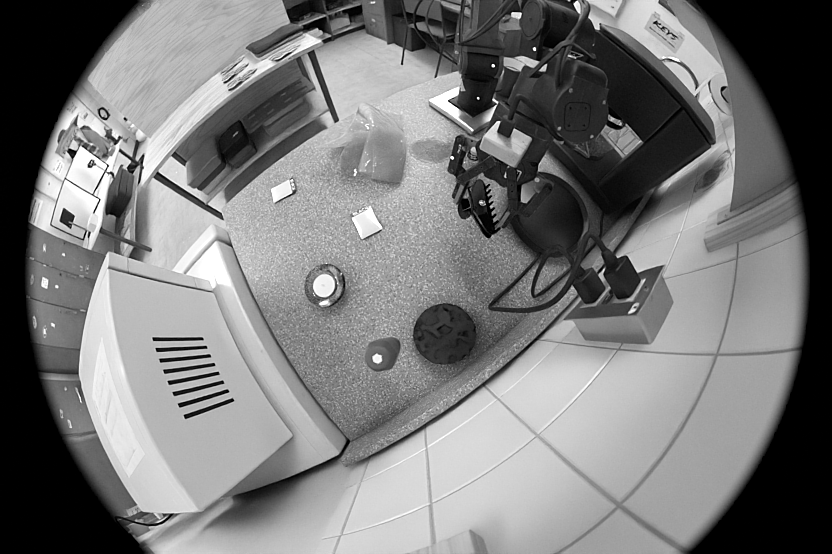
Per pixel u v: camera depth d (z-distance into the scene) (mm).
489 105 460
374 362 200
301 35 734
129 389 101
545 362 260
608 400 127
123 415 90
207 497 102
